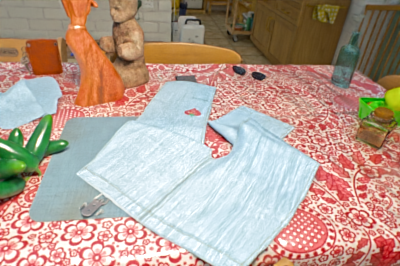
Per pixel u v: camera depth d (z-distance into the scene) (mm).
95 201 481
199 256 411
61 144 573
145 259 410
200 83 914
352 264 472
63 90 816
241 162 562
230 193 516
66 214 463
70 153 588
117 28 810
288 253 438
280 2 2925
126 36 797
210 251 416
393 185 573
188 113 744
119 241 430
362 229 474
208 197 504
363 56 2599
